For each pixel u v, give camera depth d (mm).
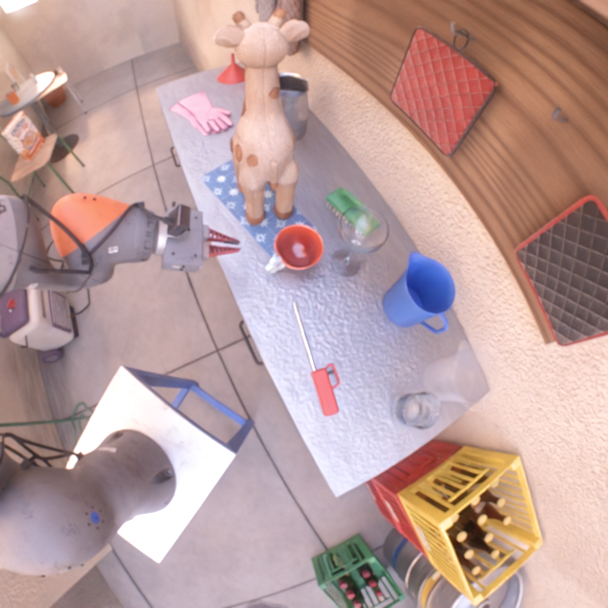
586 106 190
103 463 403
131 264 1565
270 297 680
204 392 1279
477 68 280
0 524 168
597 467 331
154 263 1579
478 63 295
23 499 199
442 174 549
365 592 1096
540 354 464
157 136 1887
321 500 1286
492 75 289
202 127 823
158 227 466
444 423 625
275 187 561
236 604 1020
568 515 409
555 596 448
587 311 287
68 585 630
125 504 366
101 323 1446
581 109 198
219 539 1164
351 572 1136
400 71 418
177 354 1447
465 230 565
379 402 631
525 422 548
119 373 657
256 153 494
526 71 236
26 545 169
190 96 867
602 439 320
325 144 841
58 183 1710
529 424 534
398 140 619
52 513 210
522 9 181
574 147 236
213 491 1253
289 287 691
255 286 685
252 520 1222
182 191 1737
